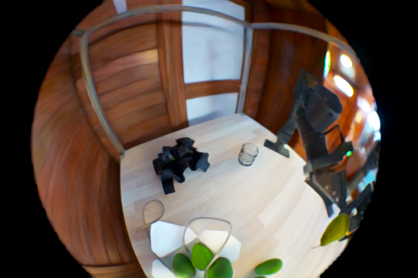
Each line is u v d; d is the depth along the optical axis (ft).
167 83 1.789
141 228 0.802
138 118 1.935
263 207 1.042
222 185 1.309
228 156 1.669
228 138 1.989
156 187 1.256
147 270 0.409
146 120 2.070
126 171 1.391
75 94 0.689
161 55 1.352
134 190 1.180
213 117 3.207
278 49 1.891
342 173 0.187
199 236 0.758
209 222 0.963
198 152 1.704
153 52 1.257
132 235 0.720
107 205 1.096
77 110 0.818
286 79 2.278
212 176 1.411
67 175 0.441
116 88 1.299
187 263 0.508
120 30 0.589
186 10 0.641
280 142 1.614
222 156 1.670
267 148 1.793
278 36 1.551
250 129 2.220
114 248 0.567
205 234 0.746
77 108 0.812
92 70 0.755
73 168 0.604
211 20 1.214
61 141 0.422
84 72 0.483
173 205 1.098
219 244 0.662
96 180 1.097
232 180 1.359
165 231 0.708
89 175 0.949
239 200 1.147
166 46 1.269
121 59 1.015
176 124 2.526
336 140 3.782
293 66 1.823
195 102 2.567
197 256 0.557
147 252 0.606
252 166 1.516
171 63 1.562
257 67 2.526
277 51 1.968
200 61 1.899
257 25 0.964
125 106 1.617
